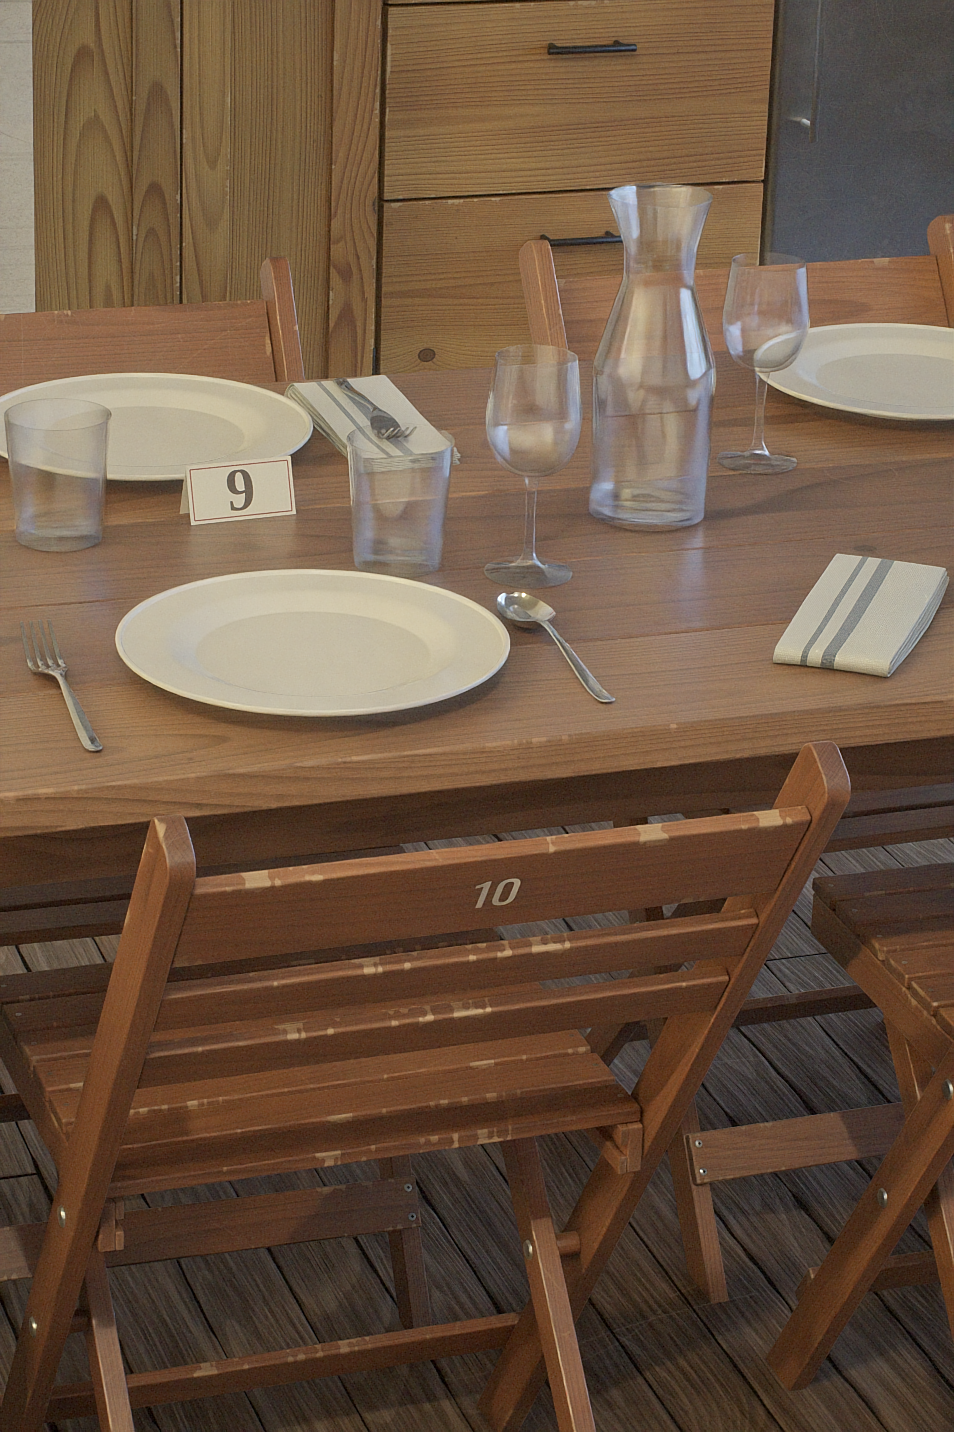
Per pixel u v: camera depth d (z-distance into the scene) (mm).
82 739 2430
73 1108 2626
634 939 2394
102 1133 2411
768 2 5162
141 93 4916
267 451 2942
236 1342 3176
